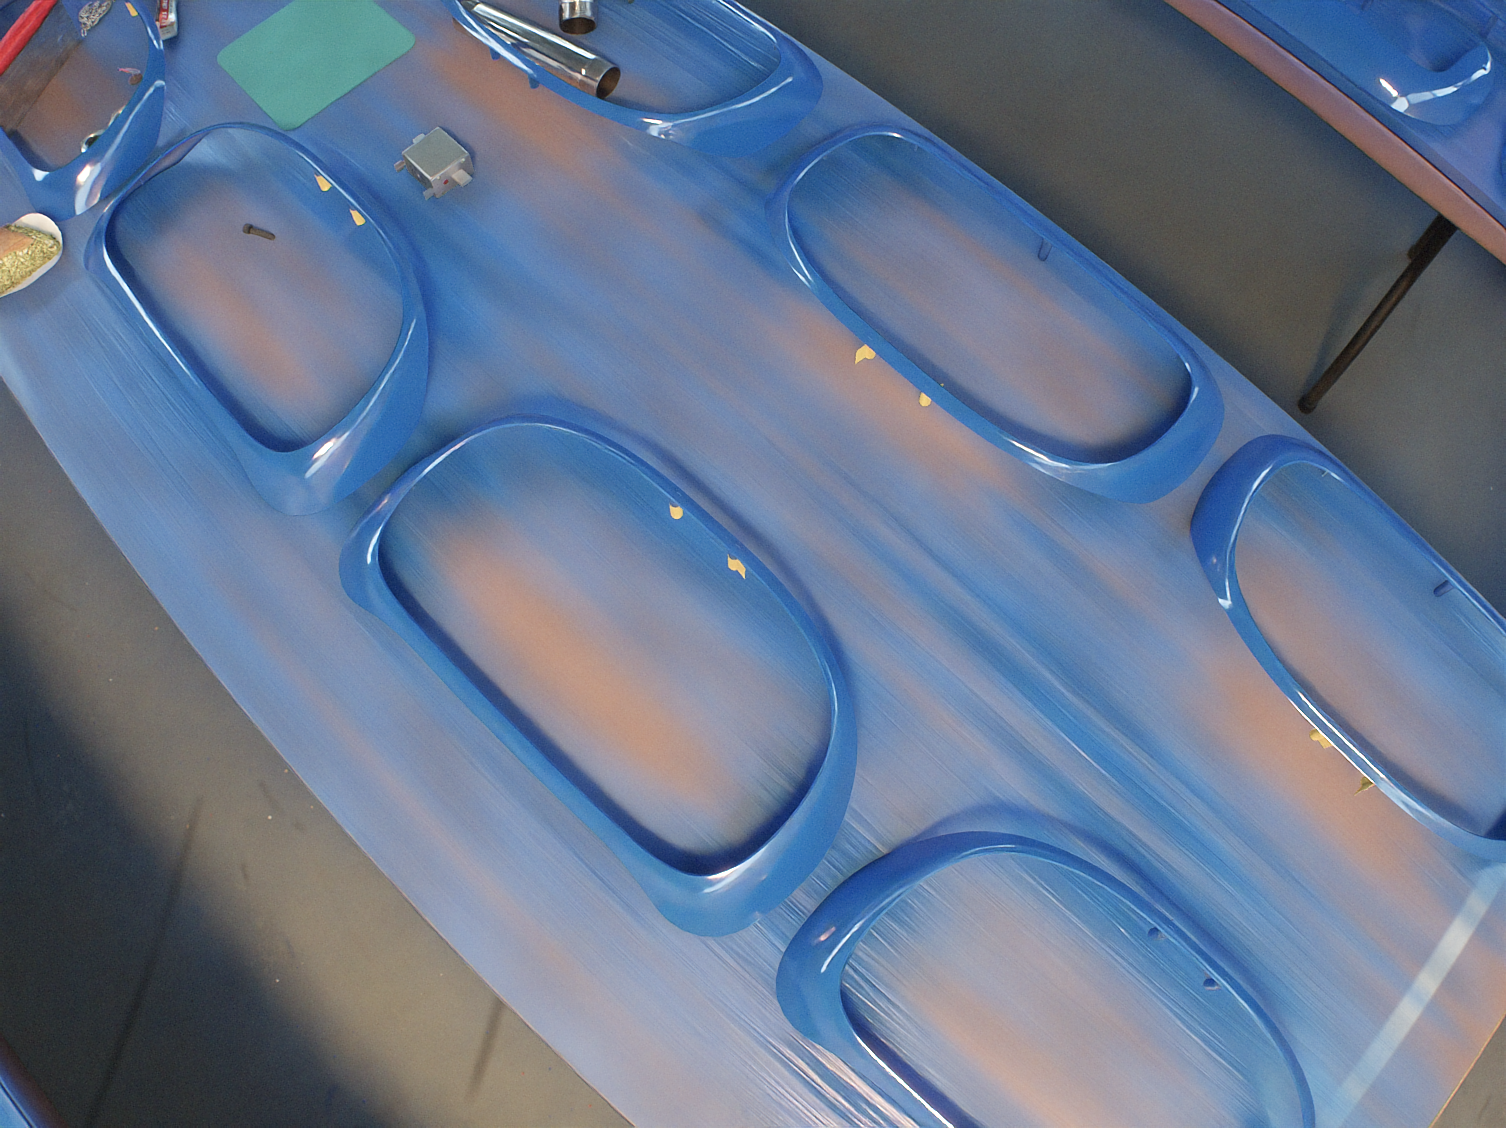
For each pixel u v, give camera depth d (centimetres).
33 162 109.7
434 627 92.9
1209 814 88.7
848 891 85.1
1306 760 90.2
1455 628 94.4
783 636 93.2
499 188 107.5
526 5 116.3
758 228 106.3
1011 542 96.3
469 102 111.3
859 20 214.2
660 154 109.1
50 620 170.0
